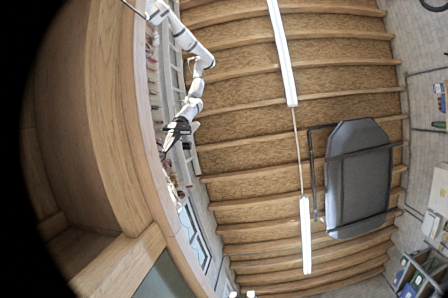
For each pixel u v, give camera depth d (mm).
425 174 1549
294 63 1720
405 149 1932
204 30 1798
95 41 185
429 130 1430
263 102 1783
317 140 1990
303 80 1890
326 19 1765
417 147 1683
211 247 1757
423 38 1190
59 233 275
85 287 104
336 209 1461
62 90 262
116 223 312
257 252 2237
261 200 1984
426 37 1144
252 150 2010
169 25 1356
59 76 256
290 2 1736
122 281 157
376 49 1807
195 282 335
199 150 1860
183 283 311
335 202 1468
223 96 1921
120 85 263
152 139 314
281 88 1906
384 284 2029
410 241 1713
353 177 1397
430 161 1460
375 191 1421
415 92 1574
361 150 1343
